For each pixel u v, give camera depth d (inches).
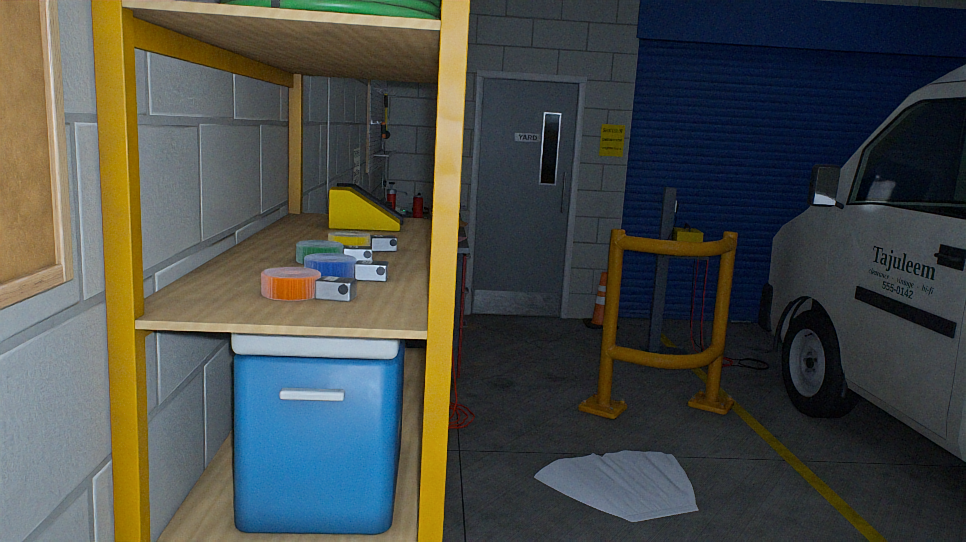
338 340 44.72
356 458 46.31
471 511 121.04
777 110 246.91
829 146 250.10
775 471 142.74
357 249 55.19
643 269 253.40
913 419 134.48
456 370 173.10
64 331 33.42
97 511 37.71
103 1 34.35
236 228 61.66
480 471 135.21
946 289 125.29
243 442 45.70
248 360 44.74
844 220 156.85
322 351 44.81
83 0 33.97
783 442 156.82
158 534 46.65
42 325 31.65
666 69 242.25
